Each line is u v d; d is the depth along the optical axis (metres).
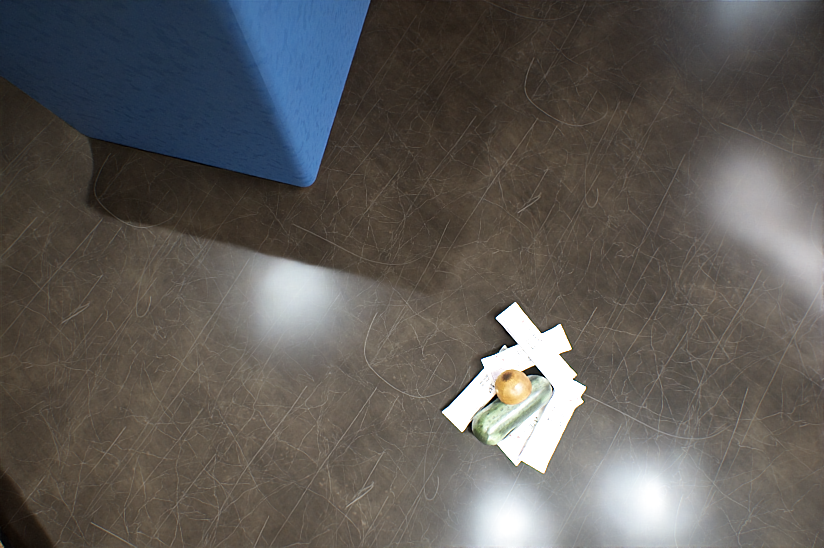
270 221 0.956
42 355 0.903
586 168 0.981
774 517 0.852
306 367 0.900
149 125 0.835
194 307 0.922
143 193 0.967
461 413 0.868
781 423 0.883
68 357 0.902
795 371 0.902
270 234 0.951
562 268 0.940
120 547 0.839
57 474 0.862
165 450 0.870
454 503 0.854
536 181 0.975
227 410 0.885
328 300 0.926
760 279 0.937
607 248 0.948
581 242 0.950
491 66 1.026
